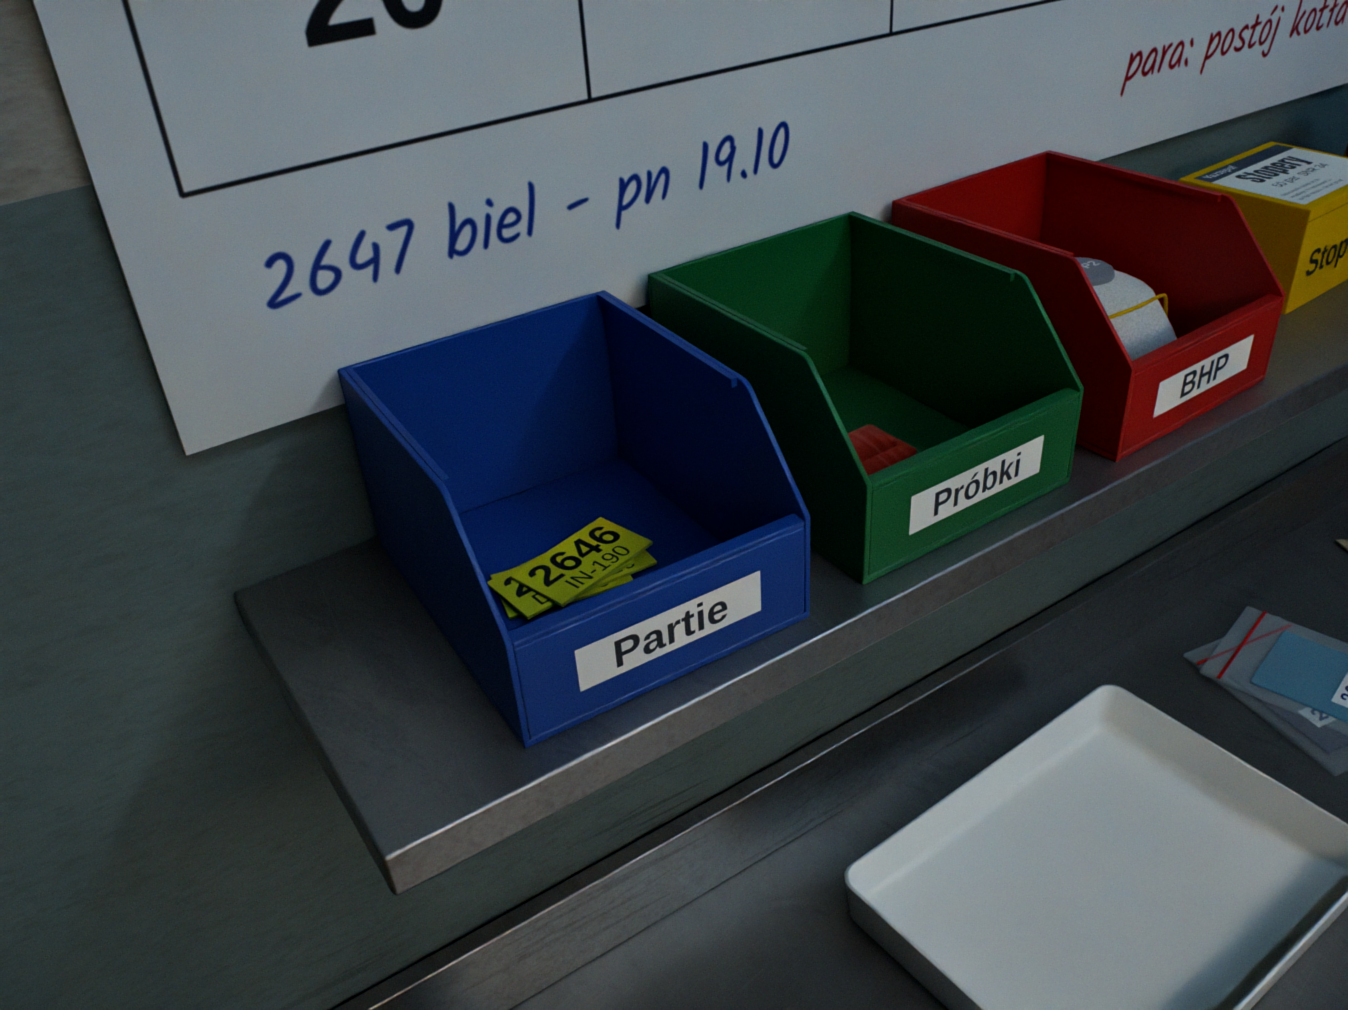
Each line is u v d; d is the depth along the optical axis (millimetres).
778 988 784
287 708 591
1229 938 785
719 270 598
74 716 525
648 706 455
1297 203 685
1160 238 663
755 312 625
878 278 634
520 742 443
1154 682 1009
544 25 495
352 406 505
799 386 497
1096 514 569
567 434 589
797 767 849
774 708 831
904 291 619
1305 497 1155
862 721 884
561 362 566
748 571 460
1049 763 931
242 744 585
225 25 425
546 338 555
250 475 521
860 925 812
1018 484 544
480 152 505
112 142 421
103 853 567
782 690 486
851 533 503
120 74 412
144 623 524
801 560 474
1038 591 969
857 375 674
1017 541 538
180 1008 641
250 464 519
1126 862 845
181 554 519
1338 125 911
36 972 575
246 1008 669
